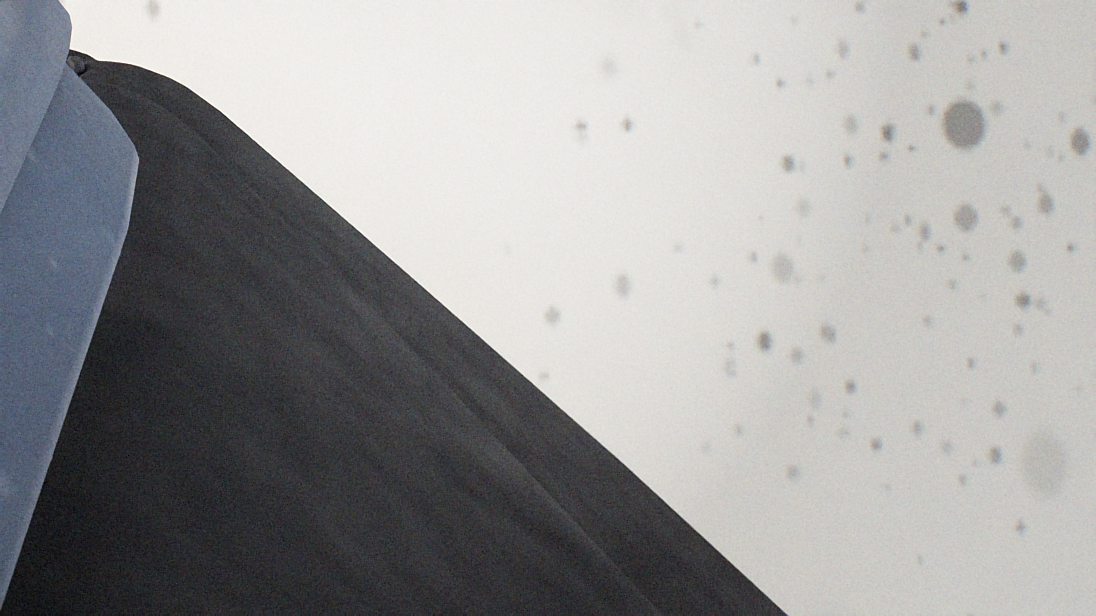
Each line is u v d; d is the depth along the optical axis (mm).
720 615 130
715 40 252
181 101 138
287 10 239
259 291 107
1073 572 259
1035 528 258
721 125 252
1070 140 264
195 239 106
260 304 105
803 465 251
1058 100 264
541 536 107
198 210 112
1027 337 260
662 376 247
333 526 85
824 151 255
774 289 252
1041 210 262
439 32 243
